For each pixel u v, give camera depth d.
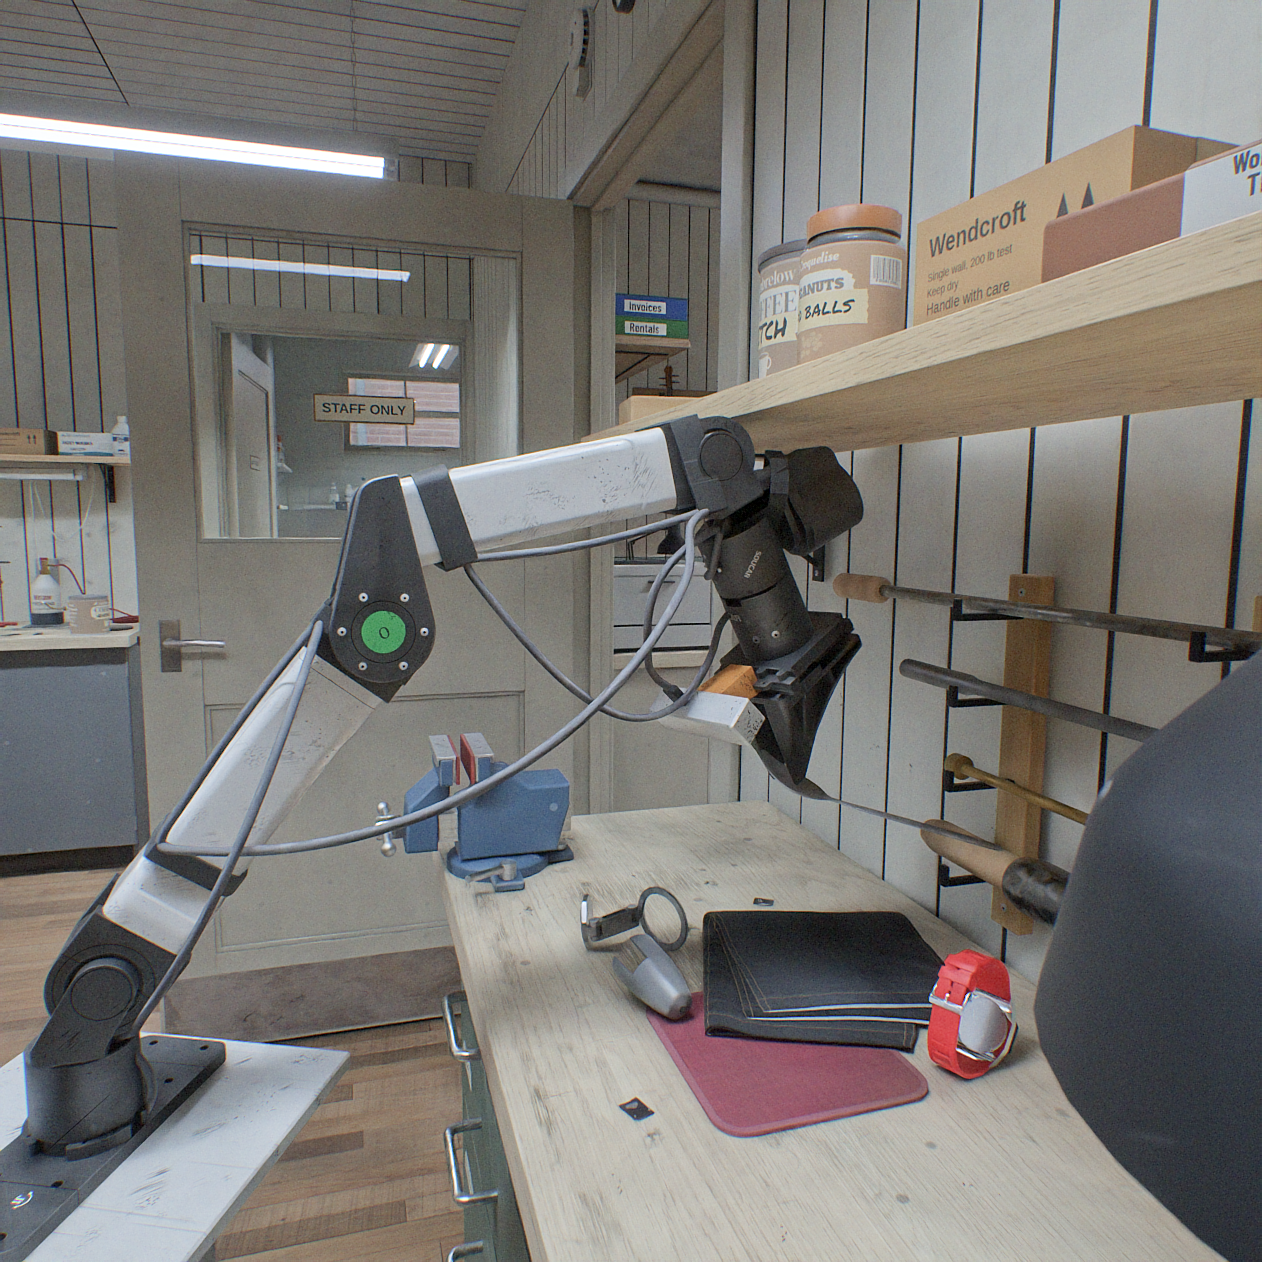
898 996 0.734
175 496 2.064
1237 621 0.602
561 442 2.302
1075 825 0.743
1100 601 0.712
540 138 2.638
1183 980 0.121
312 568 2.166
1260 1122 0.108
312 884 2.260
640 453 0.622
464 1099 1.161
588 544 0.606
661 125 1.794
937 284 0.571
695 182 4.209
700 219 4.333
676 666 2.672
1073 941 0.150
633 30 1.787
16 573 3.686
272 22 2.875
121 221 1.975
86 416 3.695
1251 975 0.112
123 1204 0.530
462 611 2.279
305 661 0.541
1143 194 0.367
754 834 1.137
